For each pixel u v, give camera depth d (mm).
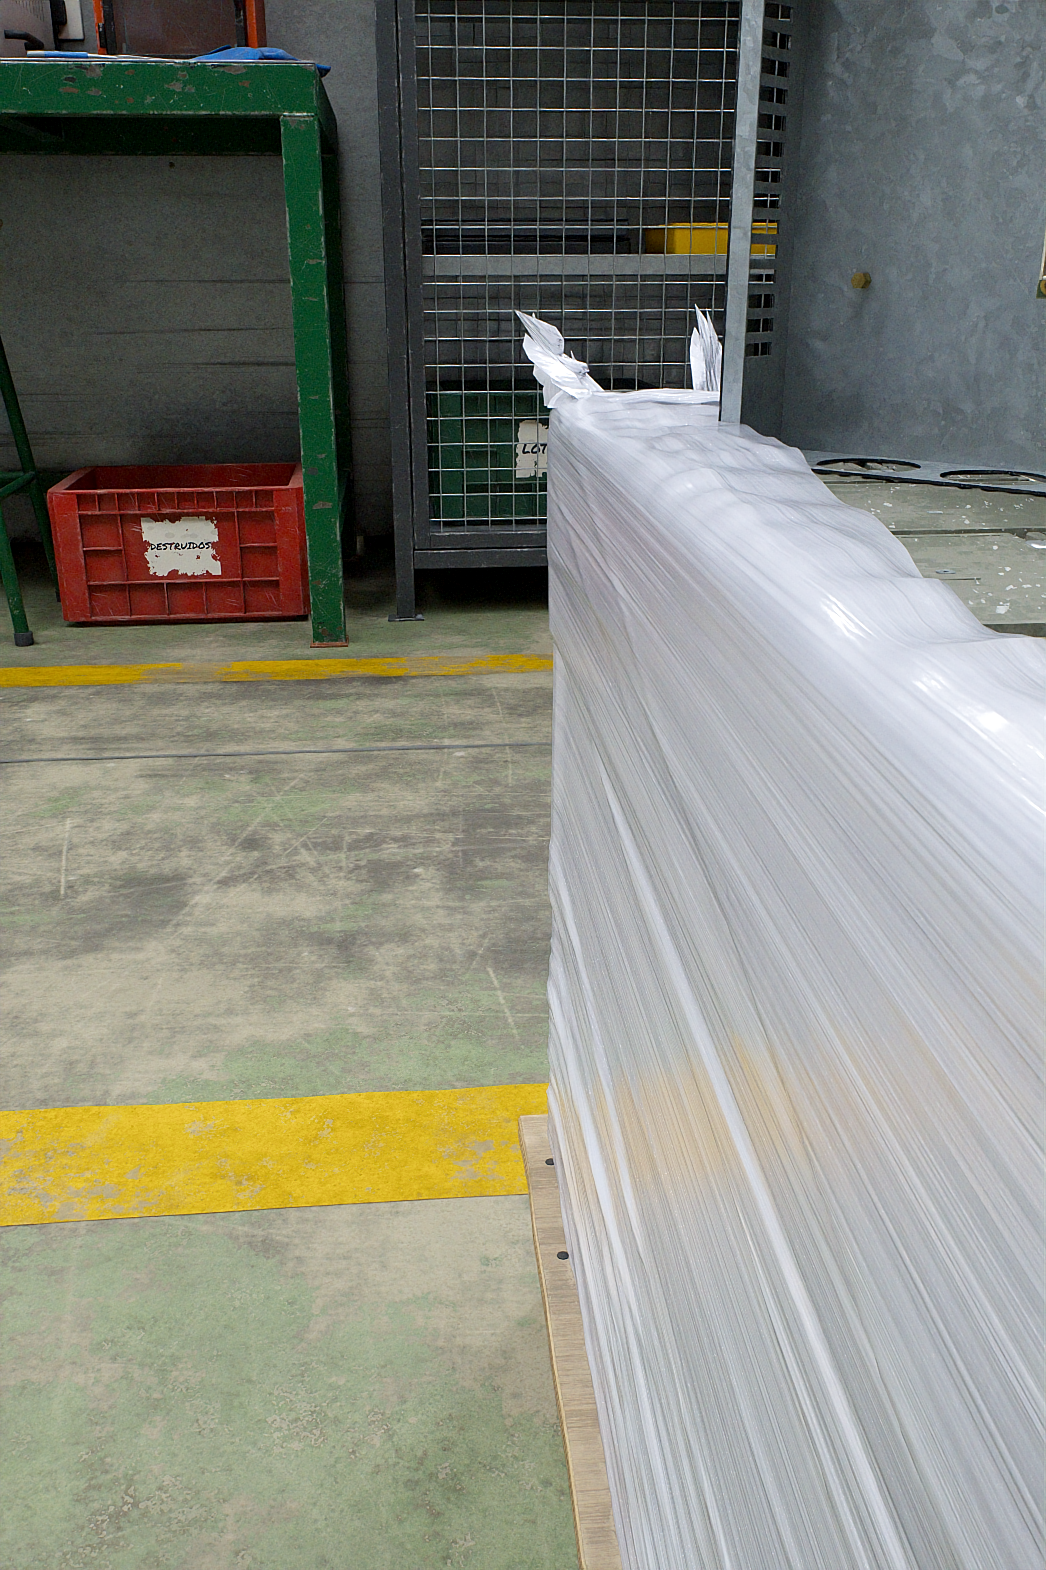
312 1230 808
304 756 1596
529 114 2448
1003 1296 144
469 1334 729
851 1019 193
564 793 598
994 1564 149
